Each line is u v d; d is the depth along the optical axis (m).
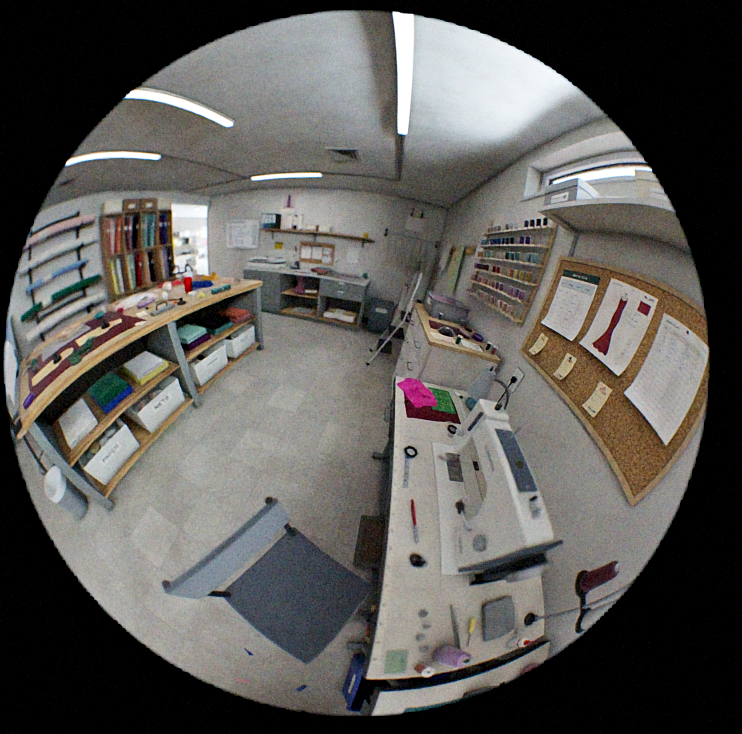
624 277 0.257
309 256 3.416
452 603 0.255
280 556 0.488
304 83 0.436
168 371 1.108
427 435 0.761
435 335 1.080
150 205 1.590
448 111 0.555
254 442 1.349
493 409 0.516
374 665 0.120
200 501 0.868
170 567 0.462
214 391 1.676
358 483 1.241
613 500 0.193
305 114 0.770
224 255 3.597
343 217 2.973
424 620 0.224
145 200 1.456
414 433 0.762
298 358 2.425
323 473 1.263
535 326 0.742
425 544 0.406
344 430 1.625
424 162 1.338
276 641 0.218
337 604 0.377
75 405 0.505
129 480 0.732
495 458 0.398
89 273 1.148
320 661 0.276
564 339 0.555
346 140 1.164
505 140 0.607
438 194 2.109
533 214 0.724
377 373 2.439
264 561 0.458
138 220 1.534
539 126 0.324
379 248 3.174
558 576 0.214
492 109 0.394
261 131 0.940
